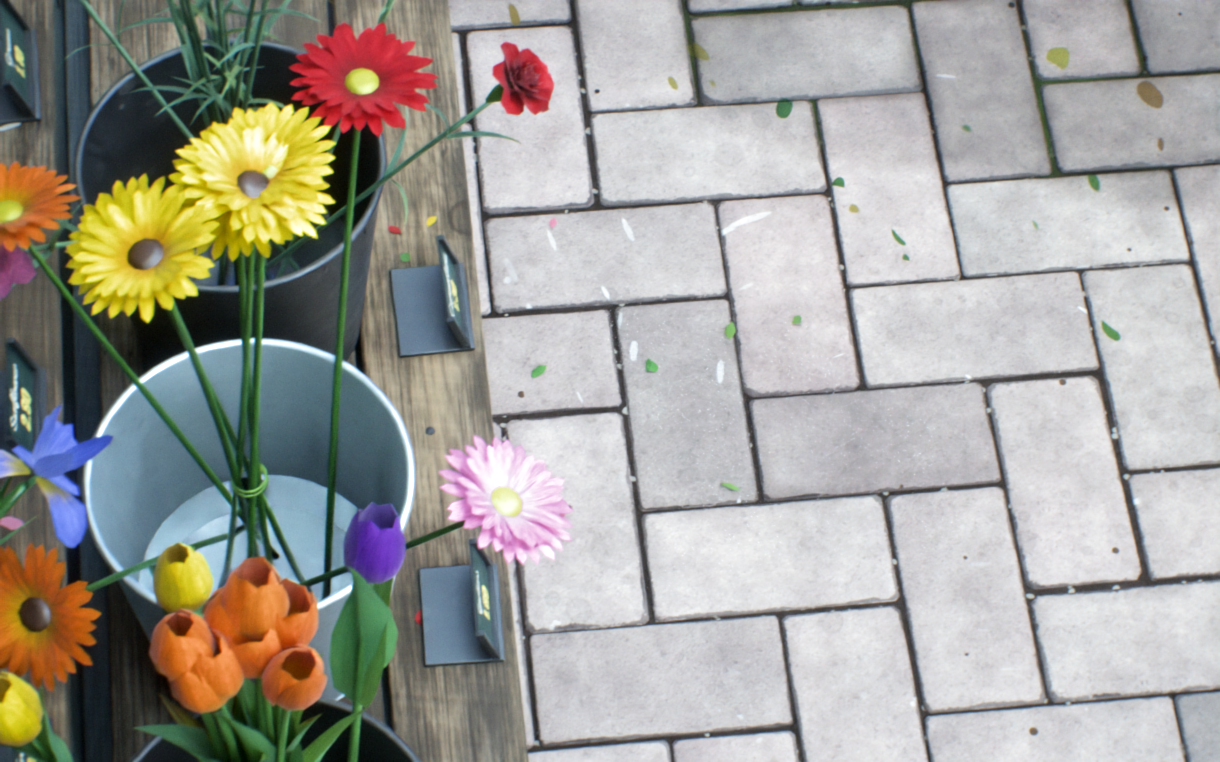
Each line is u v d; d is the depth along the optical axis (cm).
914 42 288.0
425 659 223.9
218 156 174.6
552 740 249.8
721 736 250.9
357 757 198.9
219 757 180.9
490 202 276.2
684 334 270.0
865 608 257.4
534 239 274.4
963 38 287.8
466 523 186.8
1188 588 259.4
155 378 210.8
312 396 216.0
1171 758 251.3
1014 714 252.7
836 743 250.7
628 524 260.1
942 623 256.6
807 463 263.9
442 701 222.7
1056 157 281.6
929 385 268.8
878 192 278.6
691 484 262.5
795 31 287.5
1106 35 288.8
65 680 181.8
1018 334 271.4
